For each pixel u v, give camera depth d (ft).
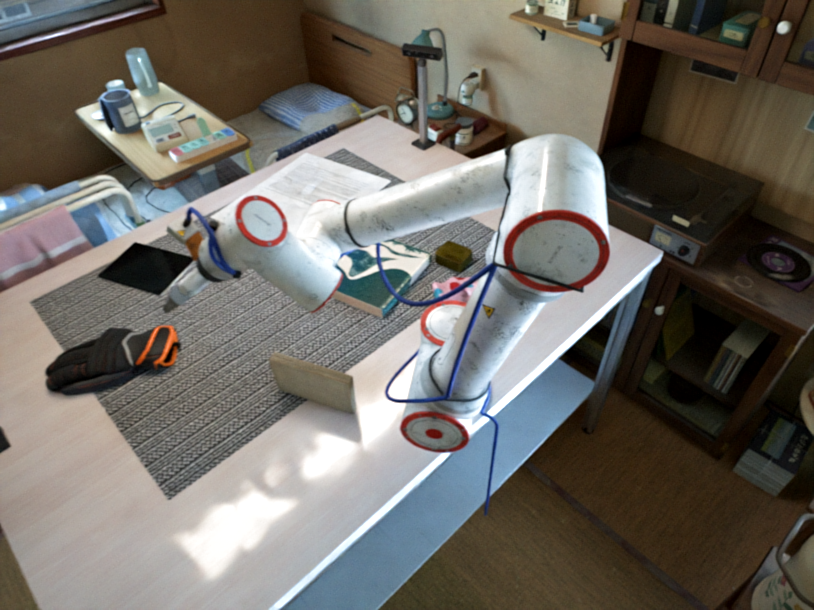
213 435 3.714
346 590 4.913
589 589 5.571
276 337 4.307
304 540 3.212
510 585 5.622
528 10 6.373
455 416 2.967
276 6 9.793
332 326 4.370
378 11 8.765
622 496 6.238
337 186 5.724
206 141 6.809
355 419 3.773
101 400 3.939
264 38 9.946
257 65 10.119
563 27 6.126
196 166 6.608
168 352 4.203
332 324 4.385
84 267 4.964
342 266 4.708
